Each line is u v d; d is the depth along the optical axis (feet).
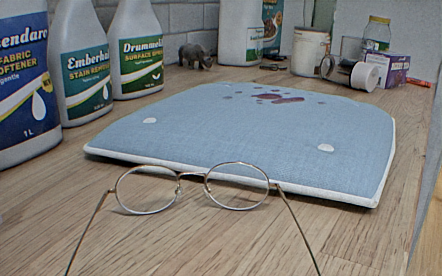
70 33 1.163
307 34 2.308
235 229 0.865
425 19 2.891
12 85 0.938
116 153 1.060
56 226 0.819
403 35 3.056
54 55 1.167
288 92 1.482
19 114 1.001
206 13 2.797
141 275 0.713
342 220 0.941
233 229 0.865
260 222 0.898
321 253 0.822
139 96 1.776
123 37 1.528
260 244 0.828
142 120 1.177
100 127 1.395
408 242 0.893
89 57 1.286
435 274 5.838
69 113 1.333
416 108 2.110
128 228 0.834
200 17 2.748
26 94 0.996
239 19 2.439
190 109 1.186
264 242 0.835
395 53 2.548
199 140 1.022
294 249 0.824
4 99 0.933
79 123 1.391
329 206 0.991
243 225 0.881
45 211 0.869
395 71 2.473
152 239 0.808
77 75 1.270
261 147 0.998
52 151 1.186
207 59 2.378
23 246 0.749
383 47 2.852
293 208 0.965
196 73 2.387
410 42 3.072
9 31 0.829
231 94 1.382
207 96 1.340
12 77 0.926
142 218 0.871
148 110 1.202
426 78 3.222
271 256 0.797
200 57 2.388
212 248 0.801
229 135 1.034
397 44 3.128
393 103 2.126
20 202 0.898
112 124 1.134
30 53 0.941
